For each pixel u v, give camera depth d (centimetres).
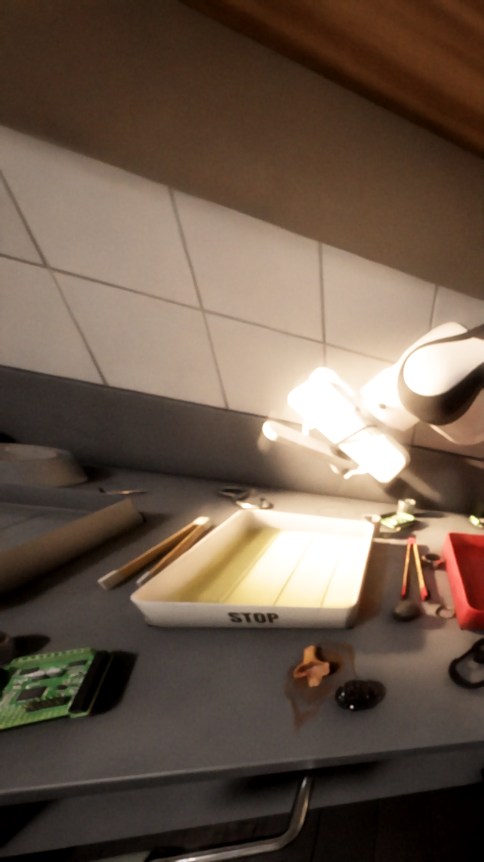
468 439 43.7
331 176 34.6
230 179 33.7
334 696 24.8
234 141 32.0
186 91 29.6
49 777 17.0
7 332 39.4
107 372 43.9
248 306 41.1
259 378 47.2
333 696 24.8
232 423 50.0
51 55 27.4
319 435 53.5
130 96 29.4
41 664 21.1
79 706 18.9
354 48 26.7
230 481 57.2
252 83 29.8
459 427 38.5
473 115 30.1
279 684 24.7
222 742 20.3
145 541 36.7
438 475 63.0
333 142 33.0
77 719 19.6
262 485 58.7
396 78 28.4
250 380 47.2
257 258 38.0
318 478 59.4
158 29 27.3
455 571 40.1
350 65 28.3
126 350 42.4
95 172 31.8
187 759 19.1
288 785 64.7
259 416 50.9
